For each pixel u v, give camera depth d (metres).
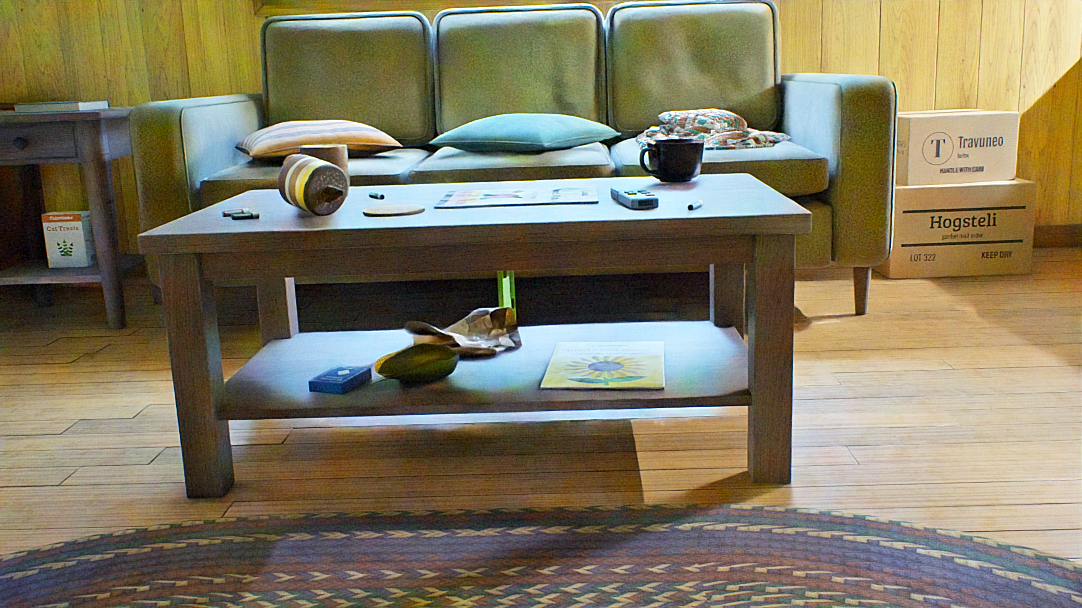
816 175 2.456
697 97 2.995
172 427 1.960
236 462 1.772
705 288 2.976
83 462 1.796
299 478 1.689
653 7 3.010
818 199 2.593
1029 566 1.302
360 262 1.553
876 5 3.236
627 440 1.804
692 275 3.165
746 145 2.525
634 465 1.690
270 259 1.555
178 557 1.411
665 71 2.988
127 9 3.287
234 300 3.053
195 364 1.573
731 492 1.573
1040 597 1.227
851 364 2.196
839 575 1.297
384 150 2.637
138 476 1.724
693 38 2.990
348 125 2.646
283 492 1.636
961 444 1.730
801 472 1.637
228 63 3.320
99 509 1.596
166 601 1.294
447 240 1.502
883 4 3.235
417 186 2.004
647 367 1.734
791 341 1.545
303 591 1.306
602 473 1.664
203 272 1.561
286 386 1.720
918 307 2.661
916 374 2.113
